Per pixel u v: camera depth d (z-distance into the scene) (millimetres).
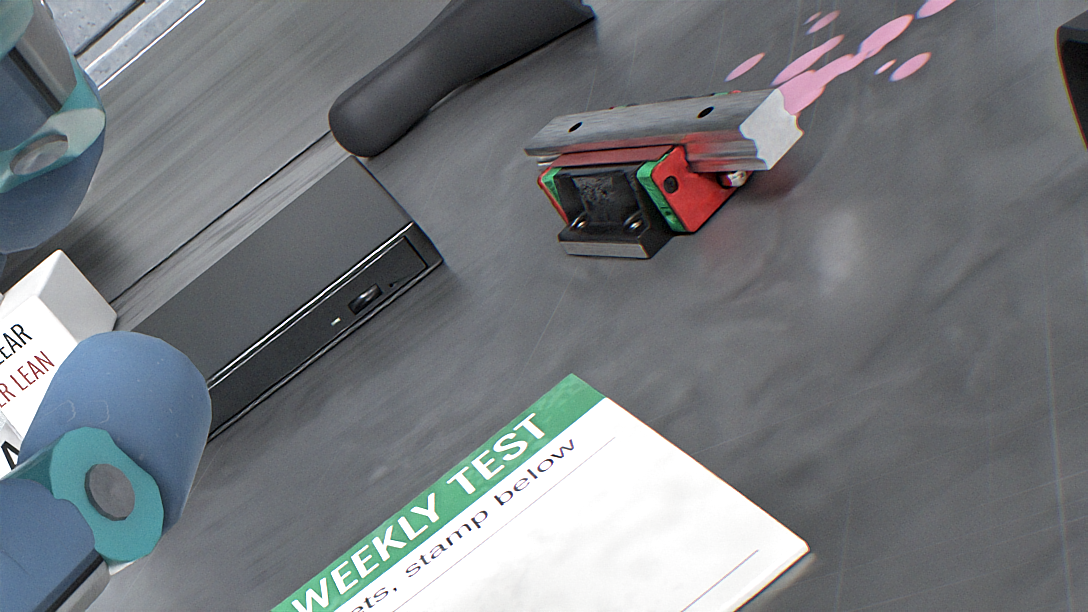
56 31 103
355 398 374
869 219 240
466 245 406
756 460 213
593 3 522
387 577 274
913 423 186
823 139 280
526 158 429
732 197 294
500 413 300
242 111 705
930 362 193
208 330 477
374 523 304
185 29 691
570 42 501
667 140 290
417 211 472
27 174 117
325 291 414
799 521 192
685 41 402
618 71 429
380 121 567
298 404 404
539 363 305
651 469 232
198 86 703
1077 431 155
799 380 220
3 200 119
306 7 676
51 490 116
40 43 96
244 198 726
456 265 398
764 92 264
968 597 152
